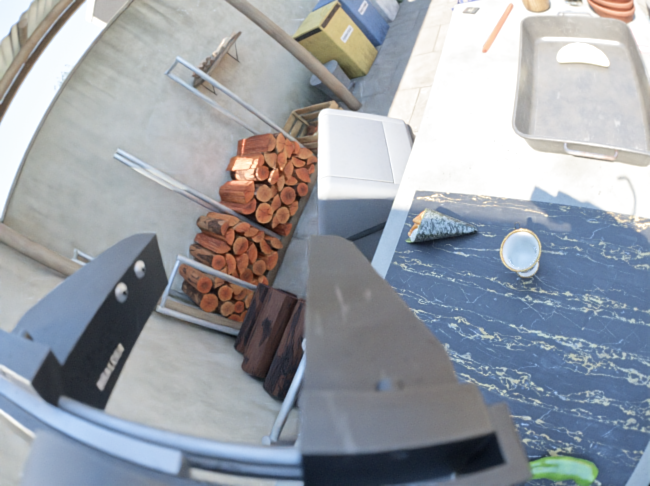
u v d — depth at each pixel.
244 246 1.972
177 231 2.066
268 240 2.068
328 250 0.109
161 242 1.993
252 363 1.312
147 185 1.869
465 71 0.629
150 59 1.682
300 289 1.981
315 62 1.978
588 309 0.315
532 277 0.393
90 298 0.078
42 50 1.062
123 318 0.089
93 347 0.070
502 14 0.588
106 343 0.077
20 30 0.625
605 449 0.205
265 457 0.050
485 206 0.489
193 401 0.863
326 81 2.102
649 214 0.276
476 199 0.505
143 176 1.839
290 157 2.116
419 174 0.614
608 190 0.340
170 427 0.647
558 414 0.285
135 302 0.098
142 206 1.866
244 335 1.653
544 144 0.409
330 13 2.064
